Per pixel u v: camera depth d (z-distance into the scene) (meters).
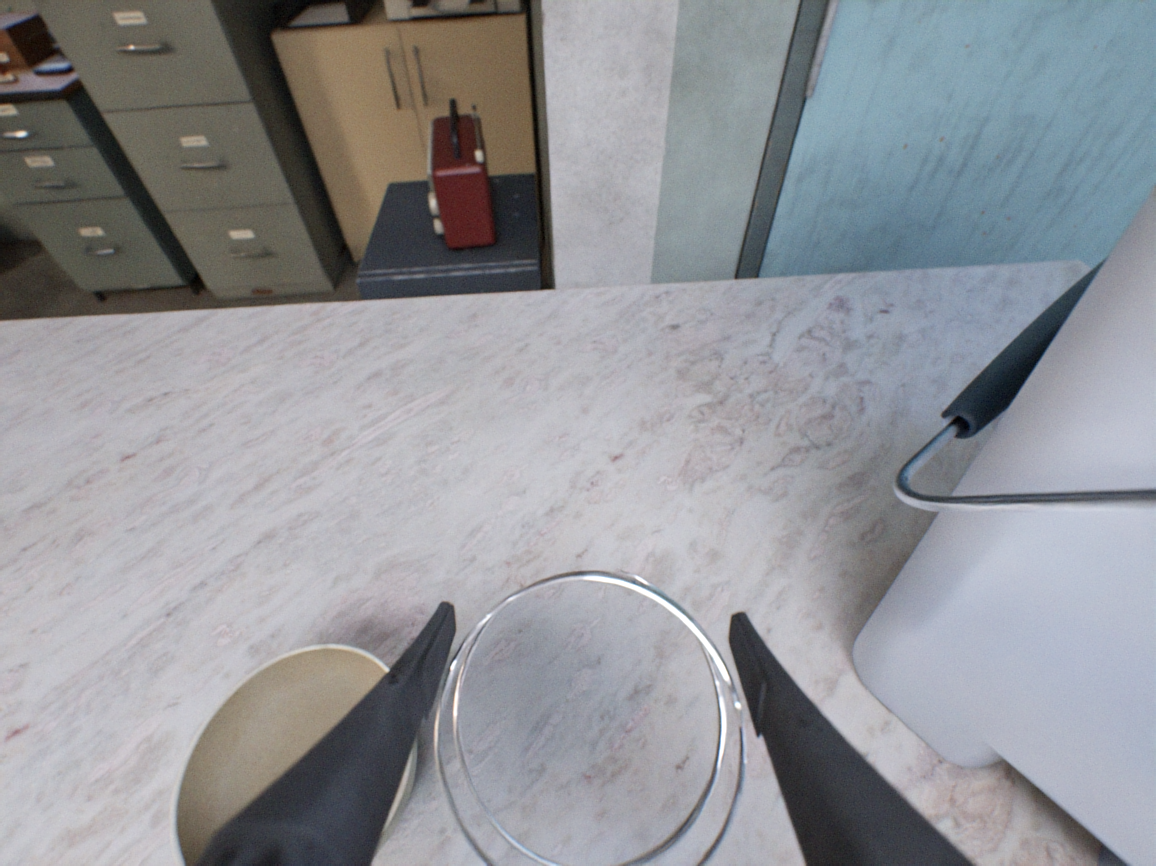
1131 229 0.132
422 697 0.136
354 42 1.701
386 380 0.490
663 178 0.587
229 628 0.342
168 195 1.825
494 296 0.569
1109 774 0.200
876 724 0.290
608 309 0.545
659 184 0.591
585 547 0.368
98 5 1.444
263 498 0.408
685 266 0.670
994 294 0.532
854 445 0.416
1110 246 0.677
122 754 0.297
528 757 0.287
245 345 0.533
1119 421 0.140
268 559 0.374
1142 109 0.557
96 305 2.167
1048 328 0.218
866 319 0.515
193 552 0.380
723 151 0.568
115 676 0.326
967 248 0.670
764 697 0.129
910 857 0.084
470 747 0.292
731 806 0.136
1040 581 0.181
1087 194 0.624
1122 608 0.164
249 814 0.092
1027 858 0.251
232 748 0.253
